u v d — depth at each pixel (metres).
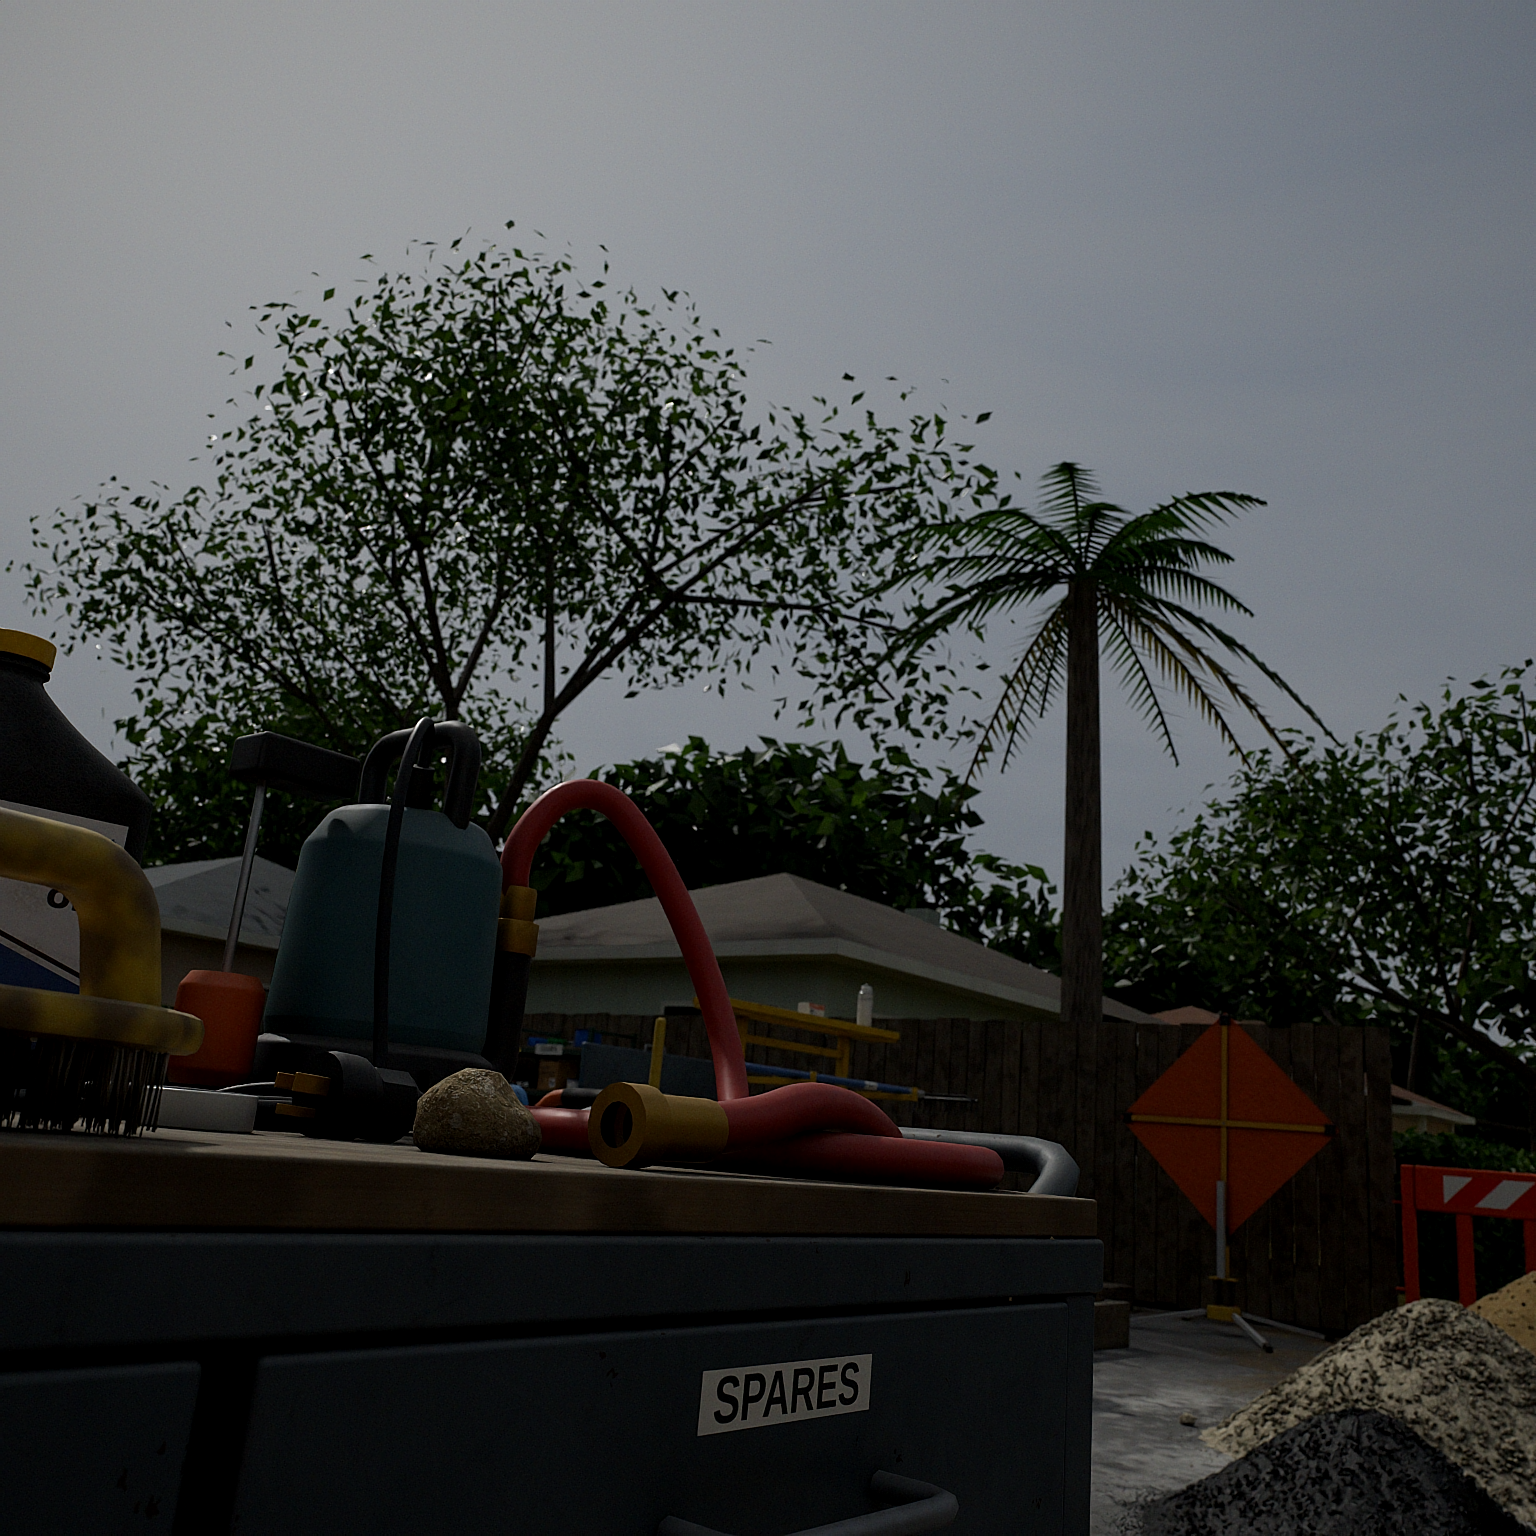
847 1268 0.527
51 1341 0.301
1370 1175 7.979
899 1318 0.549
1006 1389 0.605
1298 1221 8.160
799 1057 10.804
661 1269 0.449
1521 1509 3.731
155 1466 0.315
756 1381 0.477
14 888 0.699
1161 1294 8.551
